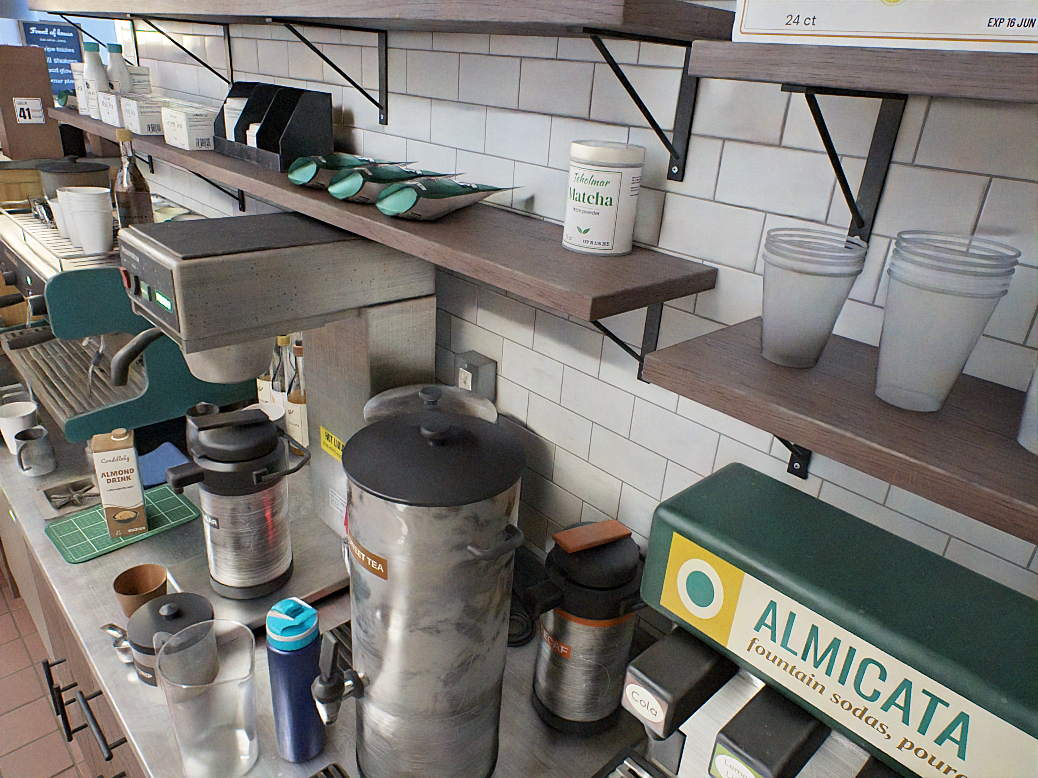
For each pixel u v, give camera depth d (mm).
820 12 582
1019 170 699
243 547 1272
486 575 865
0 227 1924
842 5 569
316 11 1049
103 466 1433
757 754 707
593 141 996
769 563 748
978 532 805
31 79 2283
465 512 805
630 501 1185
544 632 1116
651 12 703
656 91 968
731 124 902
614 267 922
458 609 861
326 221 1171
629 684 805
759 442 981
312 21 1211
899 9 542
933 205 760
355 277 1176
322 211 1173
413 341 1308
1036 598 778
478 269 922
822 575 734
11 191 2333
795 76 578
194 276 995
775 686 769
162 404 1827
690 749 980
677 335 1038
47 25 5867
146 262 1045
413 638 869
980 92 491
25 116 2302
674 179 973
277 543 1314
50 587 1399
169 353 1795
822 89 622
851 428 627
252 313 1073
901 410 670
